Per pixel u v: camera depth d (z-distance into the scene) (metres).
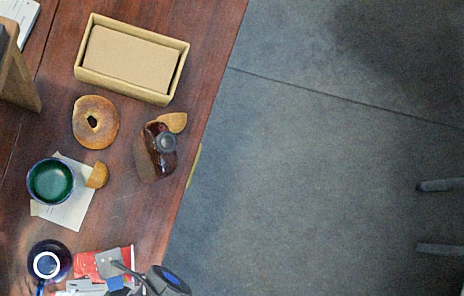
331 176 1.725
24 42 0.811
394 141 1.729
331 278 1.711
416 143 1.729
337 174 1.726
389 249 1.715
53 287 0.799
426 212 1.719
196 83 0.812
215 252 1.716
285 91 1.738
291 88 1.739
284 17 1.749
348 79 1.739
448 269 1.711
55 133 0.810
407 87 1.737
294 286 1.710
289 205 1.722
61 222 0.803
